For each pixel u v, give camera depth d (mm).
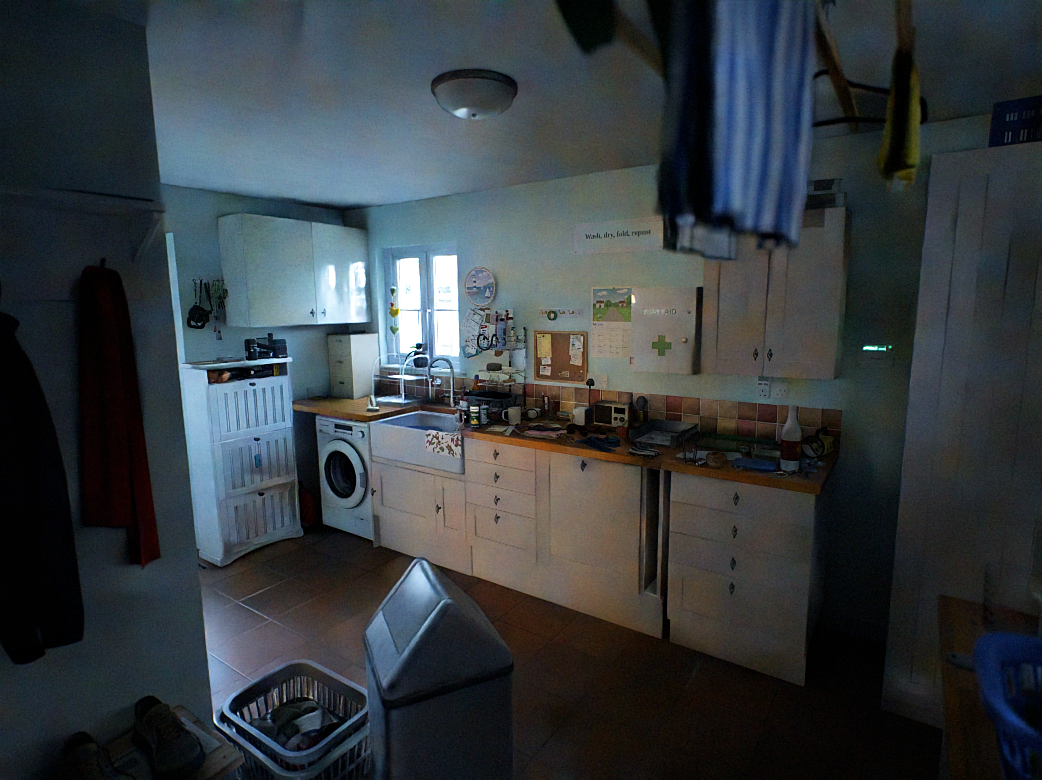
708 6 476
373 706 1697
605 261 3348
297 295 3982
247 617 3045
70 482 1474
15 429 1295
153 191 1581
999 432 1957
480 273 3855
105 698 1578
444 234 4016
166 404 1651
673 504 2634
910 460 2110
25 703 1431
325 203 4233
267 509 3888
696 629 2704
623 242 3261
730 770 2025
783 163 612
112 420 1444
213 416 3533
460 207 3905
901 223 2524
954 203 1945
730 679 2511
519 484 3126
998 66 1845
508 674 1624
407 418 4003
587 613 3043
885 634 2765
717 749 2120
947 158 1940
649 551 2823
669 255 3129
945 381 2024
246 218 3640
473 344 3973
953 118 2372
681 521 2622
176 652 1727
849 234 2593
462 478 3370
